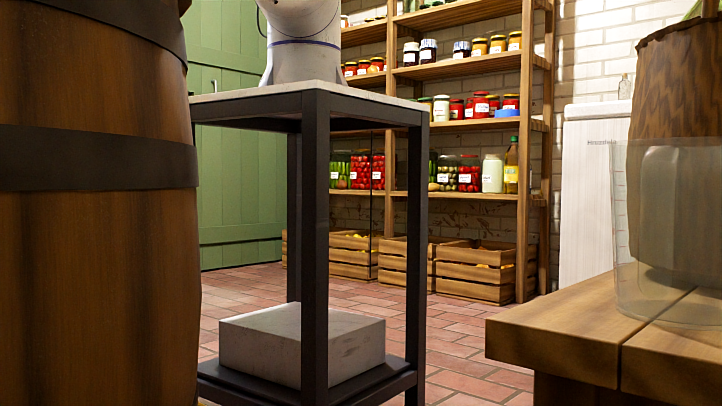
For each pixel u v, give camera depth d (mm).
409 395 1237
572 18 2607
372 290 2776
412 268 1220
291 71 1097
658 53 589
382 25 3003
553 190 2691
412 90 3229
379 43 3380
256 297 2577
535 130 2542
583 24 2572
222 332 1192
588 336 393
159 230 331
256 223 3532
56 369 264
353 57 3526
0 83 246
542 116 2715
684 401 351
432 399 1398
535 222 2758
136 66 317
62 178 265
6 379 246
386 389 1123
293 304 1357
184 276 364
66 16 274
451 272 2592
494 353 439
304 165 936
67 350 269
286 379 1079
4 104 247
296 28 1028
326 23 1073
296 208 1429
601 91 2528
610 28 2496
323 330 951
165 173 335
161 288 332
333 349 1079
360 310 2348
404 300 2550
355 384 1099
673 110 562
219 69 3274
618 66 2476
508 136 2839
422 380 1239
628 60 2447
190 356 384
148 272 319
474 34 2950
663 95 577
